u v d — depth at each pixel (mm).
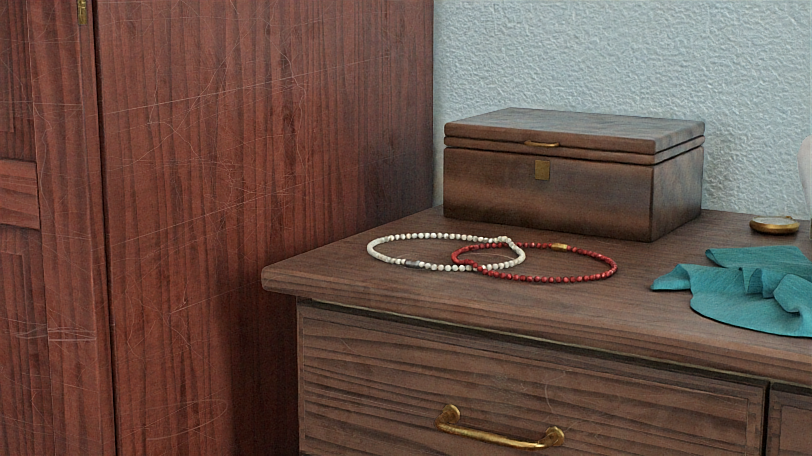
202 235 1246
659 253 1239
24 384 1205
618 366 1037
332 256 1228
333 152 1426
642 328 1004
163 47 1168
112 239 1139
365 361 1166
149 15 1147
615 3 1485
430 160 1618
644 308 1056
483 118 1406
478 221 1377
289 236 1372
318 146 1400
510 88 1576
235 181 1281
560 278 1130
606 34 1498
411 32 1541
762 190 1437
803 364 938
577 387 1057
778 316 1024
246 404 1341
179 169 1206
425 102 1590
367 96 1473
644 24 1472
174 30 1178
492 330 1113
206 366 1275
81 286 1139
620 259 1216
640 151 1265
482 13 1577
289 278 1173
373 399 1169
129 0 1123
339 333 1175
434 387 1132
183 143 1207
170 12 1171
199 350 1263
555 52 1536
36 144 1134
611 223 1296
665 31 1461
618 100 1506
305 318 1193
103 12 1098
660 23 1462
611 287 1119
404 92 1543
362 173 1483
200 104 1221
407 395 1149
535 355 1075
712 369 1014
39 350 1190
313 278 1160
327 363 1189
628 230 1288
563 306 1061
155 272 1194
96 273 1133
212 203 1254
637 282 1135
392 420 1163
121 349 1166
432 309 1098
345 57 1425
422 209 1614
